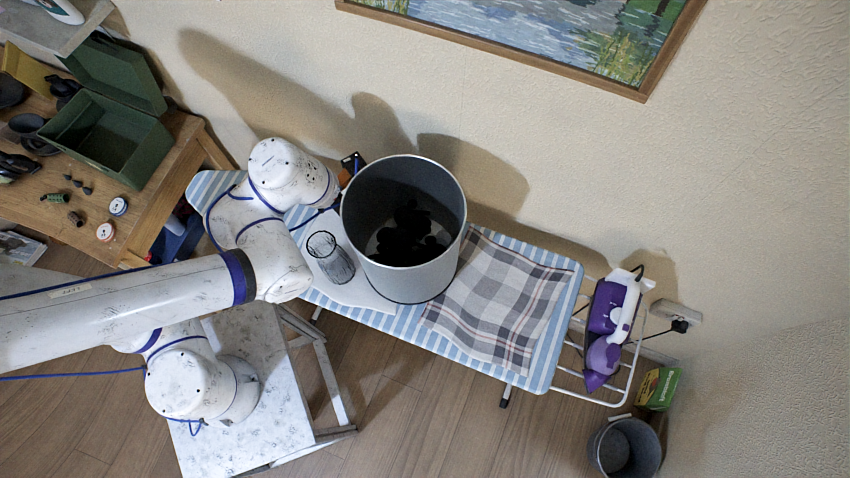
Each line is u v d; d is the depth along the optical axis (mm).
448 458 1833
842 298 980
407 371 1953
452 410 1897
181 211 1959
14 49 1432
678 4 536
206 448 1180
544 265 1189
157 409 946
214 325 1297
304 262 852
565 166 974
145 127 1440
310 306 2055
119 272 728
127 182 1304
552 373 1096
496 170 1095
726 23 538
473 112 930
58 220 1337
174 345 1011
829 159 662
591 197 1042
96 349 1988
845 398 987
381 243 1142
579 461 1821
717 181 817
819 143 642
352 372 1954
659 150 814
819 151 654
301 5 829
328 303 1159
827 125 615
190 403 951
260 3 861
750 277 1059
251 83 1168
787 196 762
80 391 1921
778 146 674
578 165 953
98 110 1441
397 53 858
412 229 1132
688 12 530
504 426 1873
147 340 954
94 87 1355
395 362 1966
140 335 941
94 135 1441
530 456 1832
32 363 578
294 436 1193
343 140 1262
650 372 1873
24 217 1341
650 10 562
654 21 575
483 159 1073
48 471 1816
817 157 665
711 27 551
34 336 559
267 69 1079
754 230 892
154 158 1361
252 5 874
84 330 598
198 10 947
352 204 982
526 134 928
